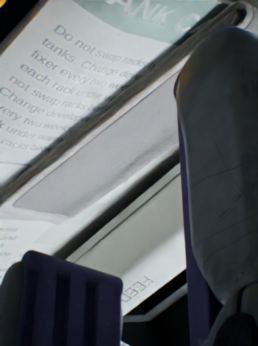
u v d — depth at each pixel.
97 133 0.397
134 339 0.514
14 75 0.370
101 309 0.138
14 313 0.133
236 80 0.099
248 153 0.093
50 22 0.354
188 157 0.101
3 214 0.430
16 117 0.384
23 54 0.364
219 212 0.092
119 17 0.352
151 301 0.517
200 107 0.101
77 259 0.503
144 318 0.524
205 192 0.095
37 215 0.439
